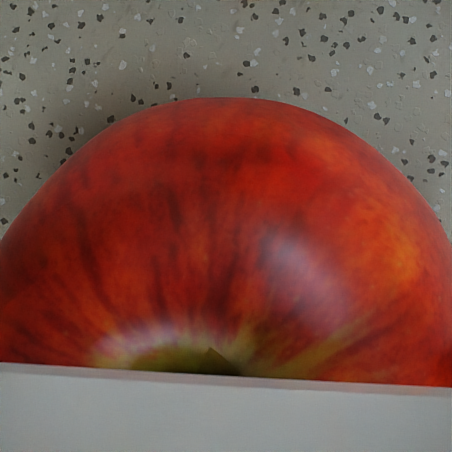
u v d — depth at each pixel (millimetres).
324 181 124
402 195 130
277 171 122
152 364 123
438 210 173
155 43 174
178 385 83
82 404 78
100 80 175
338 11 172
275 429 76
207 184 120
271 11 173
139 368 122
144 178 122
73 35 175
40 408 77
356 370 117
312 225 119
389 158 173
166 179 121
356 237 121
